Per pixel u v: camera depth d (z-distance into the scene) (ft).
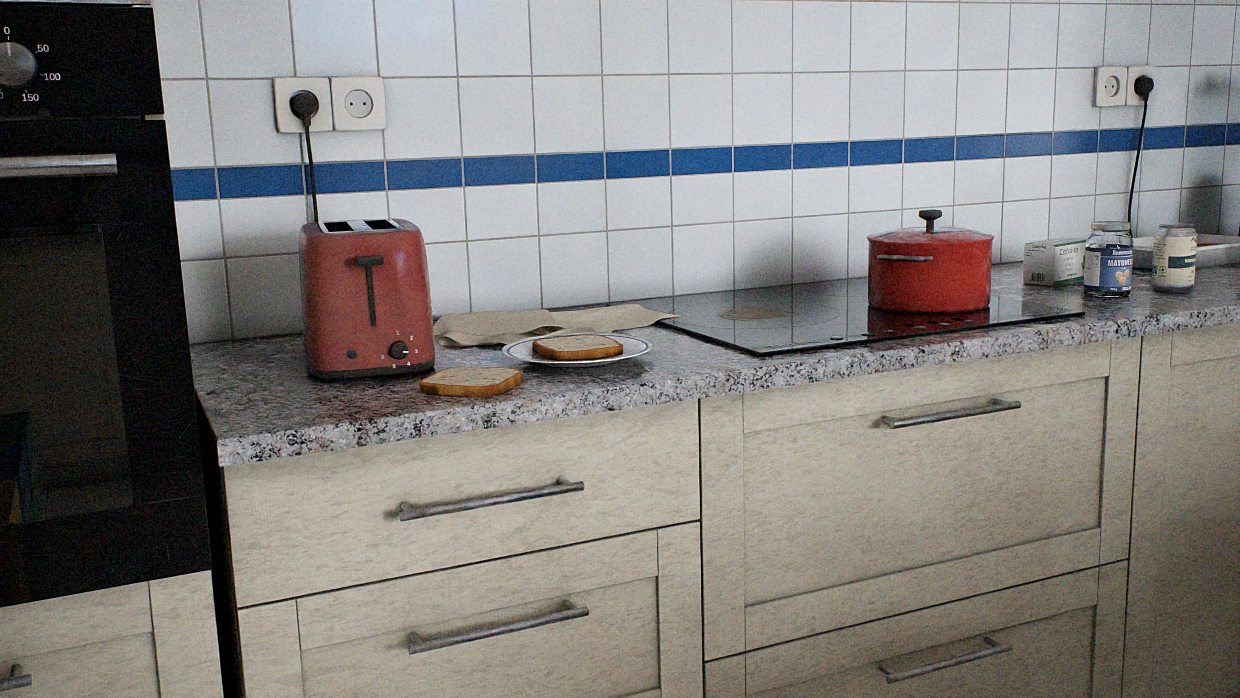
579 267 6.650
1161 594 6.419
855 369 5.103
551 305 6.616
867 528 5.472
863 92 7.264
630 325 5.972
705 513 5.047
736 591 5.186
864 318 5.876
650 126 6.689
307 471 4.279
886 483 5.475
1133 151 8.307
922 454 5.538
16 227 3.618
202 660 4.234
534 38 6.311
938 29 7.422
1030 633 6.044
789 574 5.324
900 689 5.729
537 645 4.833
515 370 4.782
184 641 4.196
